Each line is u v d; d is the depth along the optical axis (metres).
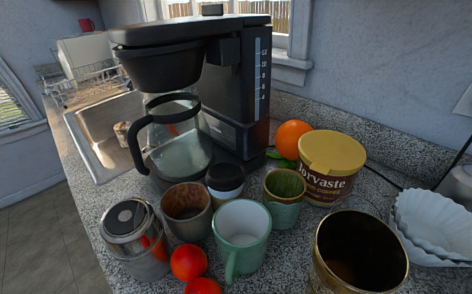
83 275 1.129
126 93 0.998
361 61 0.463
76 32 1.467
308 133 0.444
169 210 0.371
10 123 1.444
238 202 0.325
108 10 1.393
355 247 0.242
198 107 0.391
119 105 0.993
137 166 0.366
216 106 0.462
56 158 1.714
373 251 0.220
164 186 0.420
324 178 0.375
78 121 0.858
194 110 0.380
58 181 1.785
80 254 1.236
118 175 0.510
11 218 1.470
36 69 1.369
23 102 1.402
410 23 0.364
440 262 0.272
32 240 1.315
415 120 0.431
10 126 1.387
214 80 0.428
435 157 0.414
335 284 0.171
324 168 0.355
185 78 0.327
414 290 0.279
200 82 0.470
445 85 0.368
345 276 0.264
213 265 0.332
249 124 0.428
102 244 0.358
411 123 0.440
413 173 0.463
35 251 1.250
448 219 0.319
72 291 1.058
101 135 0.976
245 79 0.368
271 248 0.354
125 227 0.252
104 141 0.984
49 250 1.254
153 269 0.291
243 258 0.279
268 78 0.403
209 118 0.504
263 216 0.317
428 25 0.349
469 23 0.319
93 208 0.426
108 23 1.500
